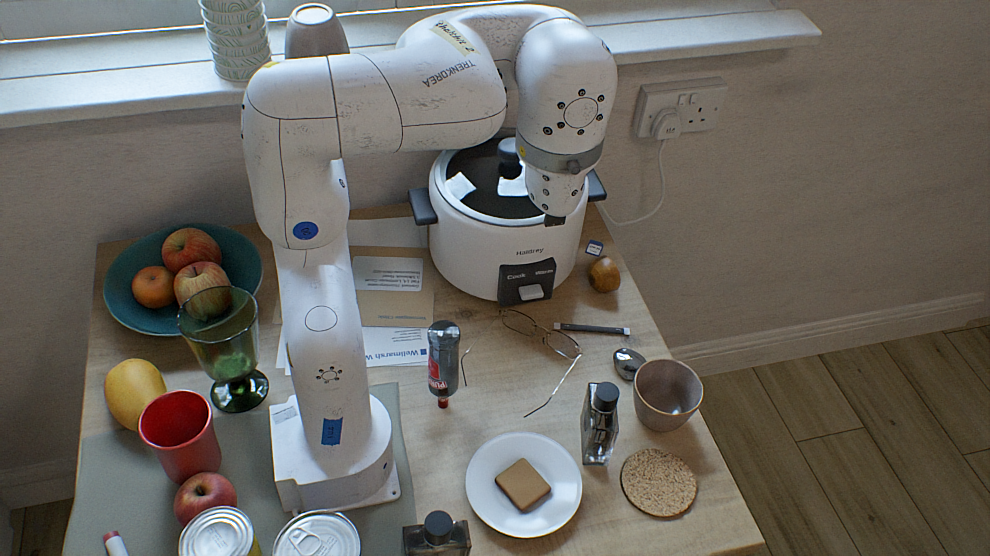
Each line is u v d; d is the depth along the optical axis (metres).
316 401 0.851
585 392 1.118
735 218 1.664
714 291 1.837
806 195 1.669
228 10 1.010
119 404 1.007
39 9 1.099
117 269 1.171
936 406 2.050
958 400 2.066
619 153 1.447
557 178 0.700
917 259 1.957
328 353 0.801
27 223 1.237
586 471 1.036
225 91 1.073
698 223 1.646
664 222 1.616
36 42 1.122
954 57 1.485
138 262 1.197
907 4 1.365
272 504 0.980
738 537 0.987
